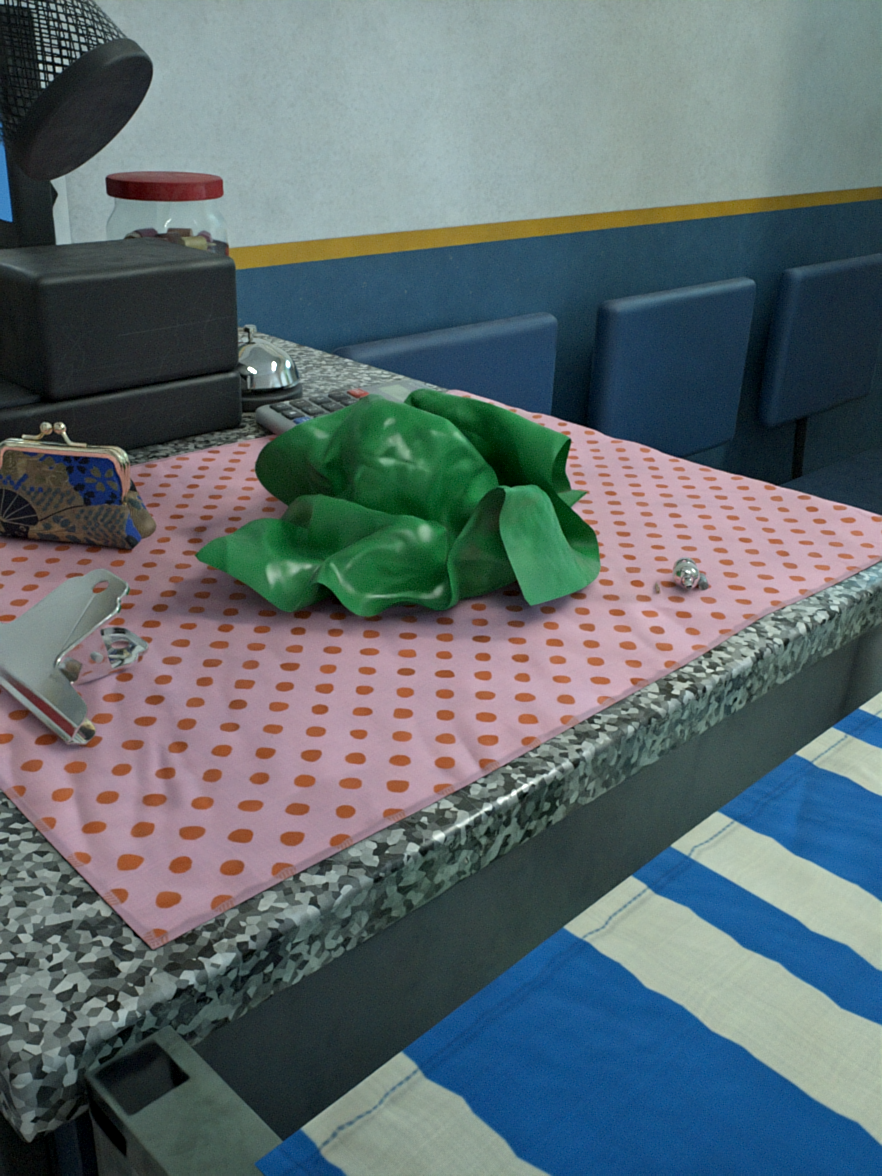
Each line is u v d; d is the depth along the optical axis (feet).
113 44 1.720
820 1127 1.054
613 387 5.879
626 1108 1.066
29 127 1.709
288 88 4.370
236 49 4.166
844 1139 1.043
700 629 1.979
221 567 1.934
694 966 1.238
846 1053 1.135
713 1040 1.145
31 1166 1.279
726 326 6.429
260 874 1.351
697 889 1.354
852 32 6.982
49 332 2.496
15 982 1.185
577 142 5.592
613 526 2.403
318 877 1.354
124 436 2.709
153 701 1.697
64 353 2.535
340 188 4.693
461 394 3.264
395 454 2.080
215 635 1.894
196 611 1.971
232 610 1.981
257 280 4.554
